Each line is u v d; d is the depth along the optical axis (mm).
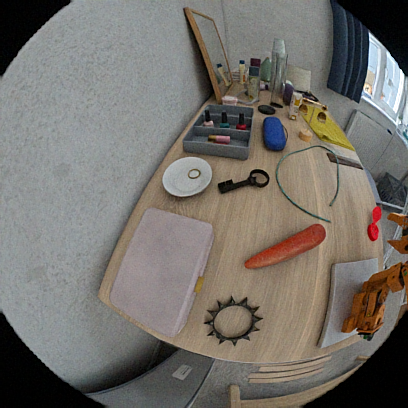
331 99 721
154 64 242
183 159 331
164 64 273
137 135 283
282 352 108
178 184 311
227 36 636
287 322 143
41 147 96
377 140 603
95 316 187
